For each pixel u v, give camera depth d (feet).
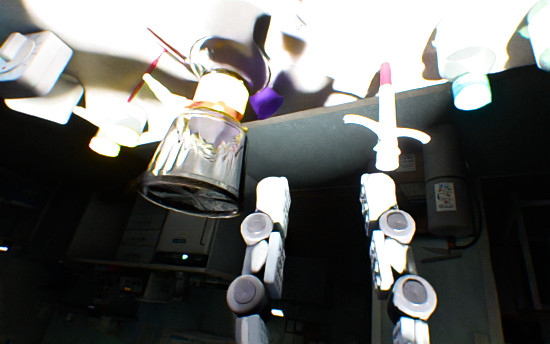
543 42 0.811
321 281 19.321
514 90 4.659
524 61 1.057
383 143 0.948
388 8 0.945
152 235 8.611
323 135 6.521
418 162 6.416
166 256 7.925
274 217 0.396
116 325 9.622
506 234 9.491
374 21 0.992
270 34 0.796
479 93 0.800
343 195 9.525
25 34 1.253
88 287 12.093
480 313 6.105
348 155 7.171
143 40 1.199
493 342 5.791
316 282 19.441
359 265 18.536
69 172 10.960
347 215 11.295
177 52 1.234
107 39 1.219
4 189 10.281
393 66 1.121
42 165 10.650
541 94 4.662
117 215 11.966
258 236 0.376
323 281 19.262
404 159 6.580
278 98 1.352
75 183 12.098
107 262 8.891
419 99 5.116
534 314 6.942
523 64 1.069
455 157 5.323
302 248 18.135
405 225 0.362
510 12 0.907
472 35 0.838
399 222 0.367
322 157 7.429
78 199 11.461
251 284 0.334
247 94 0.951
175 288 10.021
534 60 1.048
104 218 11.511
